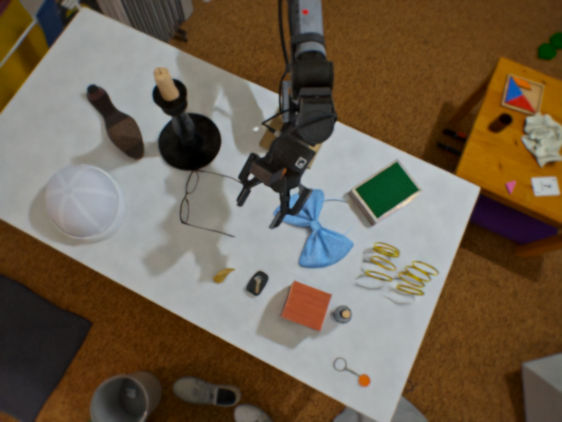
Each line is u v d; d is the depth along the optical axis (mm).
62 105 1048
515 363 1655
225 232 966
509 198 1371
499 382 1635
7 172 996
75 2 1441
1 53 1524
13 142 1018
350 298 930
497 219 1703
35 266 1726
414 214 986
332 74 665
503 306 1716
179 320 1678
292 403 1601
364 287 937
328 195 995
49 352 1630
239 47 2036
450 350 1665
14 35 1564
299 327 911
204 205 983
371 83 1994
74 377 1612
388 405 870
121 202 951
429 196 999
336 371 887
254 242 961
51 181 897
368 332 910
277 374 1629
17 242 1752
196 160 1011
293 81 667
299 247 959
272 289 932
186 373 1624
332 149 1028
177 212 977
